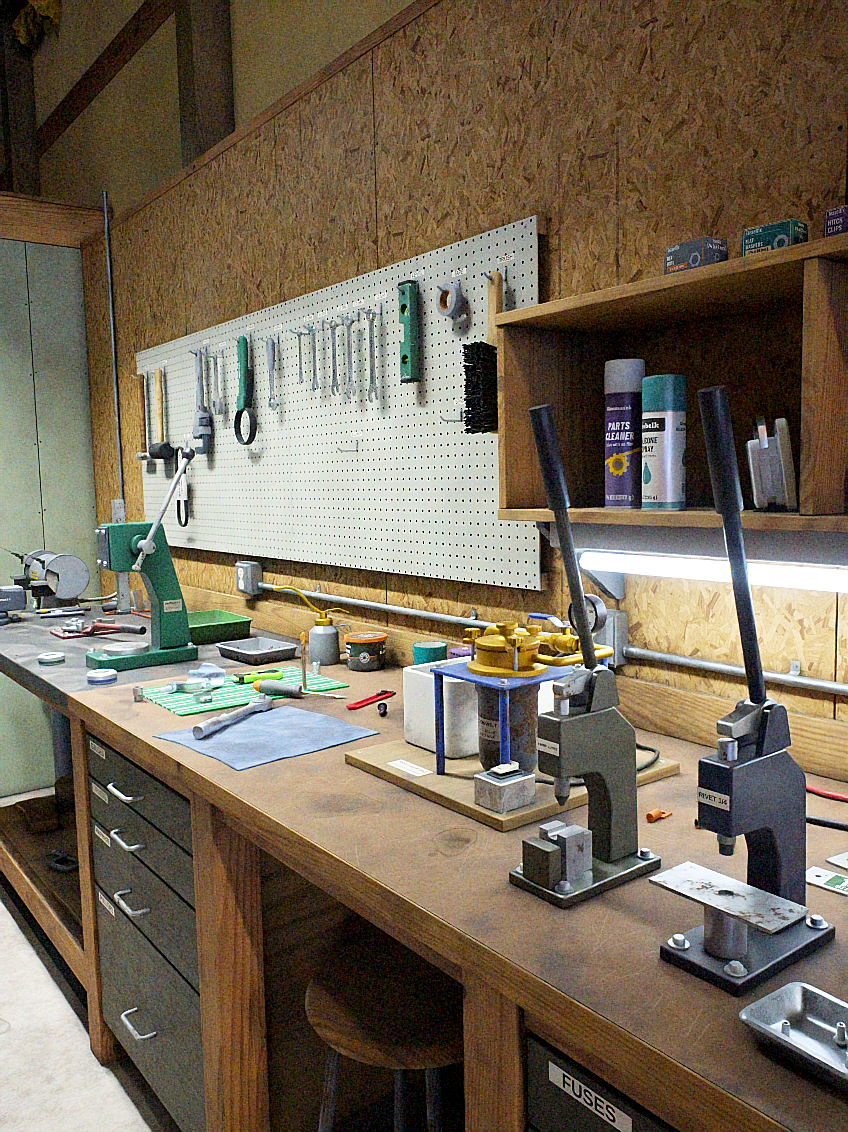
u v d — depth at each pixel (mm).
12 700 4072
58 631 2922
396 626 2351
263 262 2765
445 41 2020
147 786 1785
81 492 4194
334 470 2477
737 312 1465
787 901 863
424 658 2056
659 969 879
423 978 1386
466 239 1971
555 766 1027
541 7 1785
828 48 1341
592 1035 814
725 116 1484
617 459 1457
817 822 1225
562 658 1316
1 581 4012
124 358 3784
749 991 838
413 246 2170
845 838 1179
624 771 1090
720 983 842
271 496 2780
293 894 1735
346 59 2325
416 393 2157
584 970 880
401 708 1892
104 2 4068
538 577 1875
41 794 4105
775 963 862
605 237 1703
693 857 1131
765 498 1236
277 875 1711
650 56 1591
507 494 1563
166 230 3333
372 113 2259
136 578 3875
